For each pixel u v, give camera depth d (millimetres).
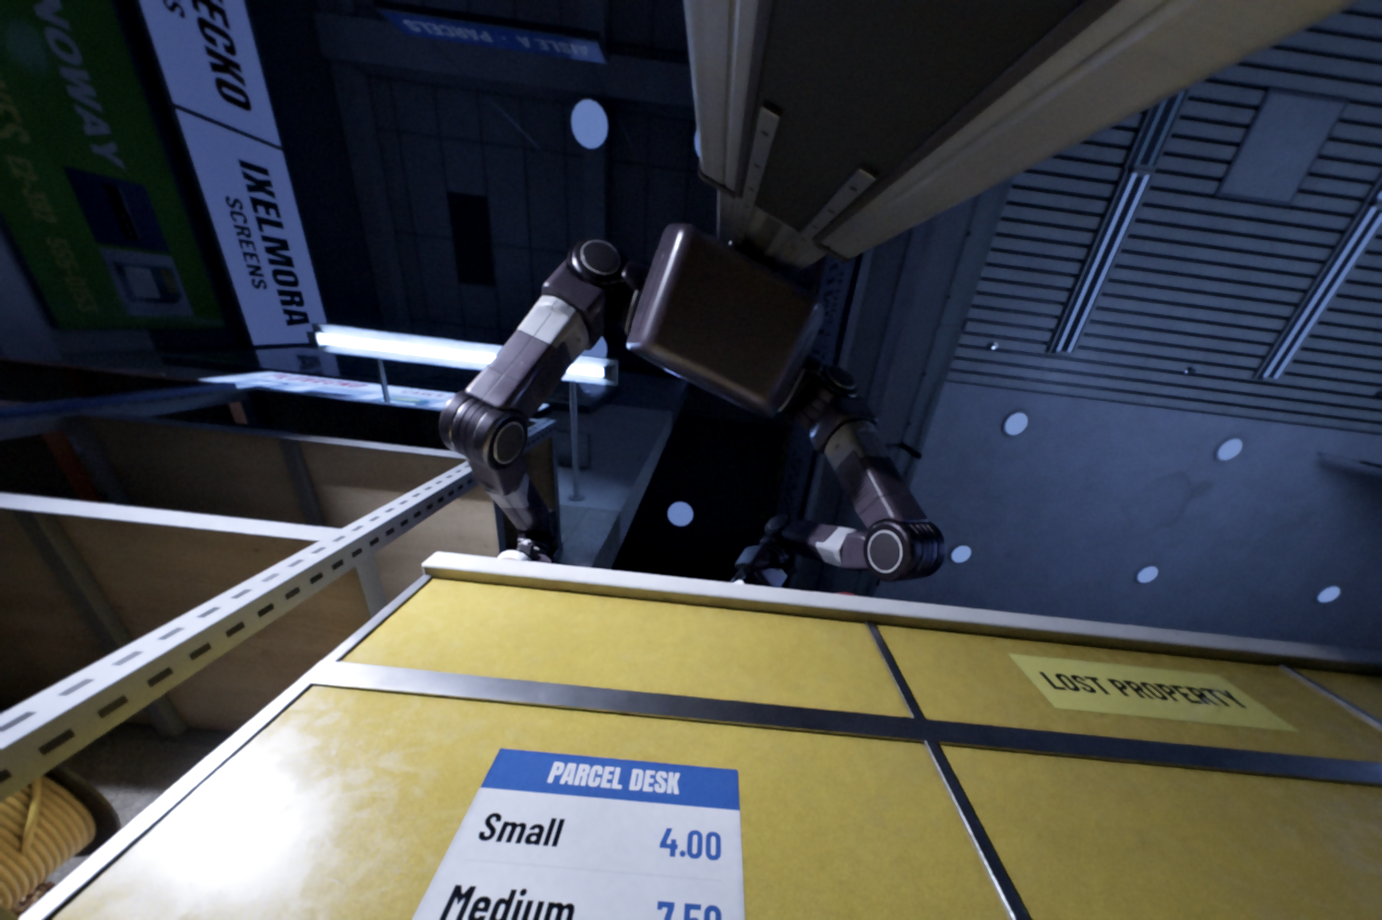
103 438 1070
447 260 7222
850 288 4290
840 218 334
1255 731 526
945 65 152
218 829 315
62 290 3721
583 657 511
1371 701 605
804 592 655
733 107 257
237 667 809
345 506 1140
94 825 486
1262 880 366
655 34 5980
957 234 3617
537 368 677
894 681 531
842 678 528
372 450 1070
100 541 693
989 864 349
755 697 485
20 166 3434
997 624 638
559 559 1681
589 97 6064
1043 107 149
